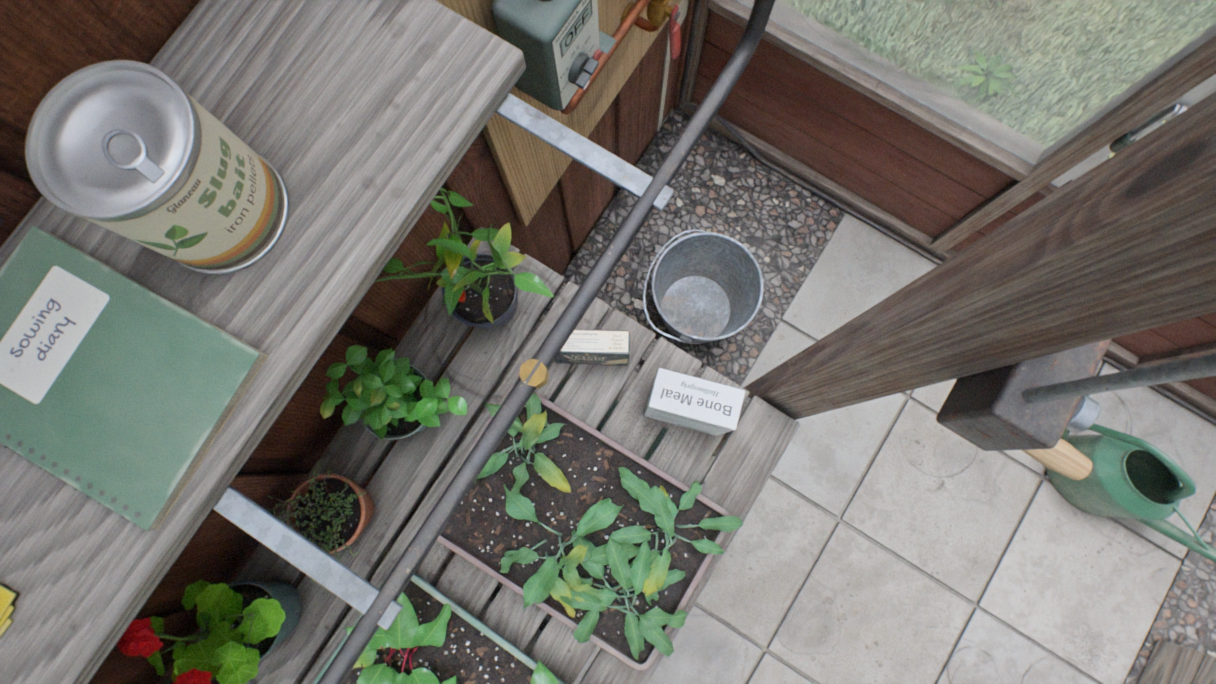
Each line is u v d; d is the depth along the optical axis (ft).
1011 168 4.588
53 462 1.312
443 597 3.006
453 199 2.466
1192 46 3.348
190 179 1.124
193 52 1.492
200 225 1.211
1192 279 0.984
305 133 1.457
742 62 1.536
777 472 5.821
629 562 3.062
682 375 2.776
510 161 3.479
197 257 1.304
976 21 9.670
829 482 5.802
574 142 1.520
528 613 3.163
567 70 2.648
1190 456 5.804
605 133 4.903
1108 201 1.053
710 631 5.613
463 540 3.092
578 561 2.831
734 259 5.512
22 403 1.332
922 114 4.641
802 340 6.011
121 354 1.347
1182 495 4.864
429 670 2.820
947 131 4.626
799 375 2.754
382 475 3.277
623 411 3.315
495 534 3.094
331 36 1.495
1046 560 5.677
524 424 2.913
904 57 9.574
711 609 5.639
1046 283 1.195
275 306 1.393
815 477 5.811
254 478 3.046
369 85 1.474
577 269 6.162
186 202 1.146
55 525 1.324
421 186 1.434
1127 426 5.853
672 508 2.974
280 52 1.490
